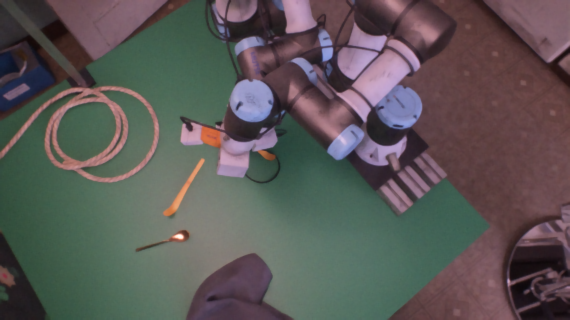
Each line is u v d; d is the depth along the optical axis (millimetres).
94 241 972
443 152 1864
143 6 2014
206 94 1092
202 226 981
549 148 1865
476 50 2032
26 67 1843
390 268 947
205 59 1126
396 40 615
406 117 792
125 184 1016
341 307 921
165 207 997
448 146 1872
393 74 615
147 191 1010
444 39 600
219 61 1124
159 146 1047
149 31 1157
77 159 1037
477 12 2104
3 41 1895
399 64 612
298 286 936
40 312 899
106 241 972
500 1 1917
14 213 994
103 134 1058
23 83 1873
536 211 1774
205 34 1152
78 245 969
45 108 1084
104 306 925
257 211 992
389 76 614
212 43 1142
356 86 624
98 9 1818
